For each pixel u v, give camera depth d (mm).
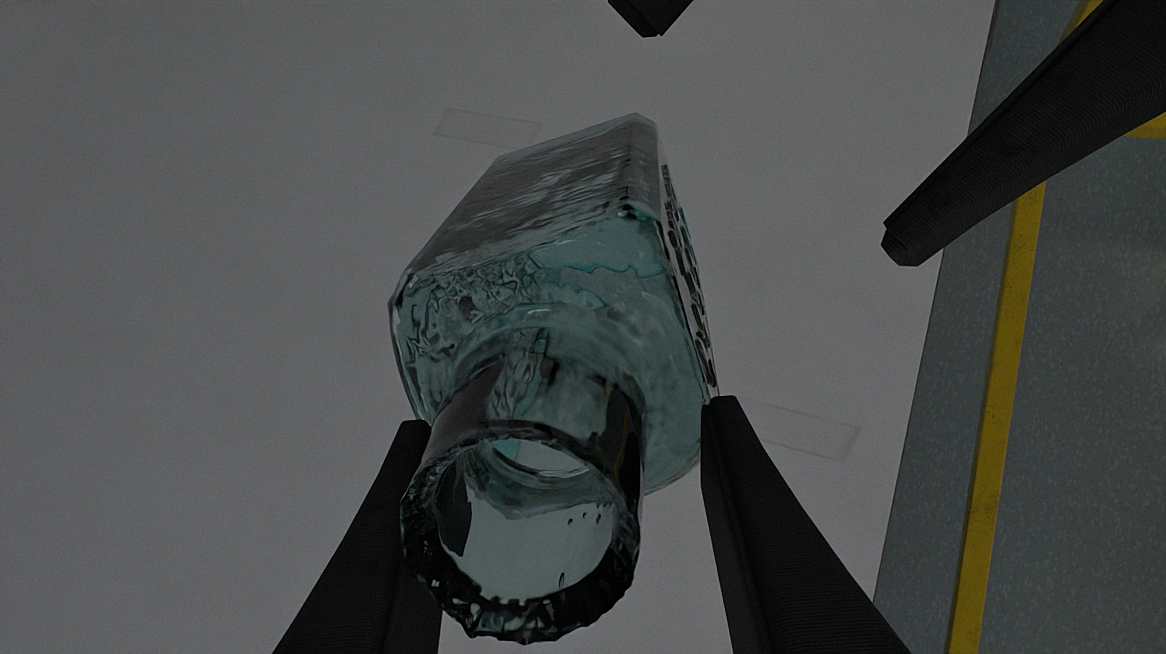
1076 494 1171
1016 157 101
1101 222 1252
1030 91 100
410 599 89
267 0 565
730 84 465
